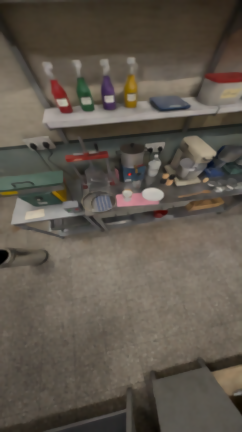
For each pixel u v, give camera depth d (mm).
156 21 464
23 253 1214
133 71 579
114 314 1252
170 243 1632
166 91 674
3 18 404
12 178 847
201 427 665
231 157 922
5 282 1416
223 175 1124
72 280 1418
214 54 567
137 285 1383
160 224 1781
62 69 537
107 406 958
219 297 1315
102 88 547
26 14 410
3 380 1033
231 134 1029
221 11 467
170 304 1289
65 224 1396
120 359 1088
